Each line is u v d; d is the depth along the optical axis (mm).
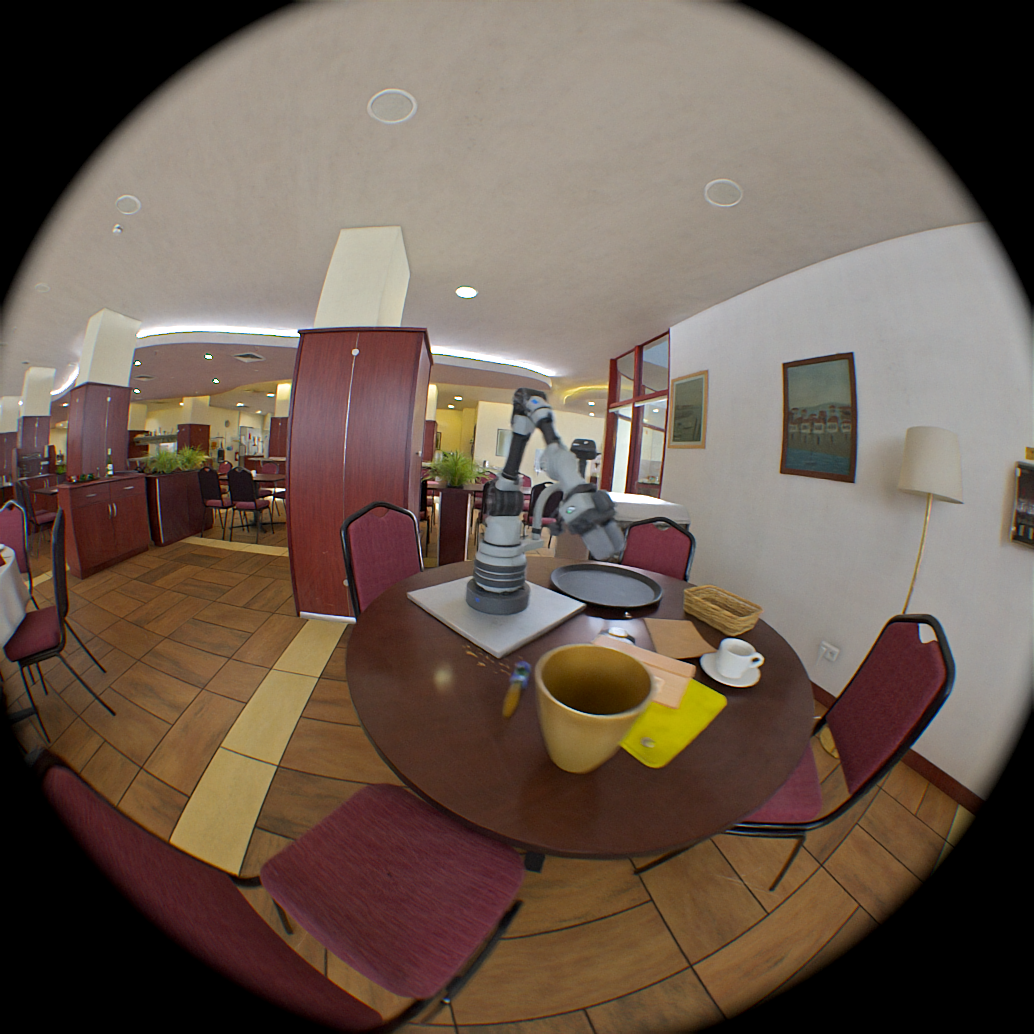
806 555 1420
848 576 1099
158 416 6704
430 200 1291
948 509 487
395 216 1410
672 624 781
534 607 834
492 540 792
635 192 1093
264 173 666
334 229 1418
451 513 2811
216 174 467
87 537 1004
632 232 1471
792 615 1459
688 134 568
